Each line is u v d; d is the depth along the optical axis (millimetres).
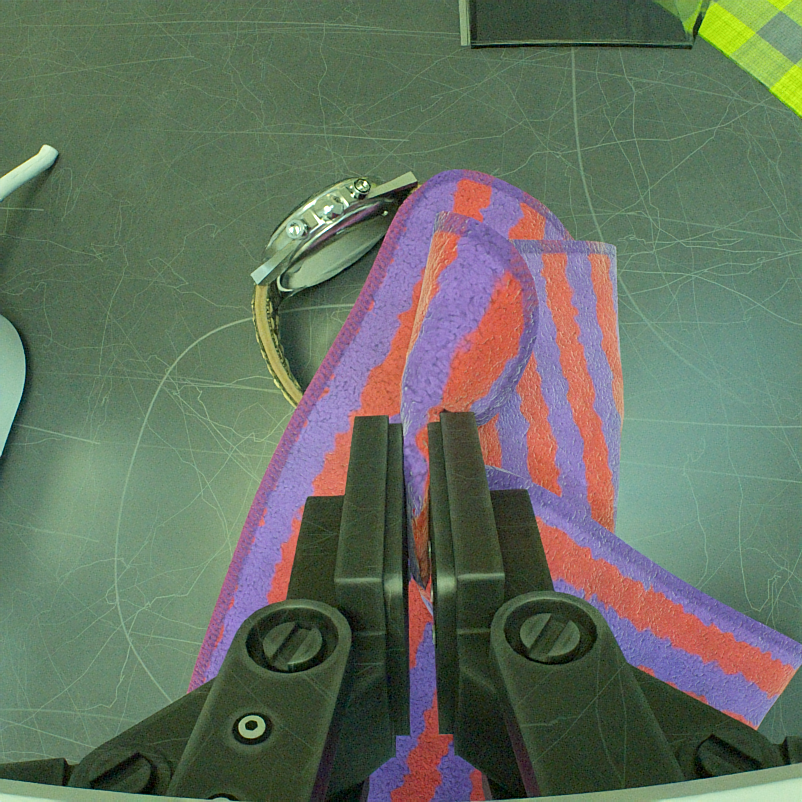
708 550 179
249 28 228
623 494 185
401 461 95
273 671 66
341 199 166
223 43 228
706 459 184
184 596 192
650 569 152
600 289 176
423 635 181
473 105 212
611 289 179
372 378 169
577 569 140
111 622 193
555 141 206
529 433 152
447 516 83
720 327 190
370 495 85
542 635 68
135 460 201
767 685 157
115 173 222
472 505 83
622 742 54
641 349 192
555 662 65
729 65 206
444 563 75
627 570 149
